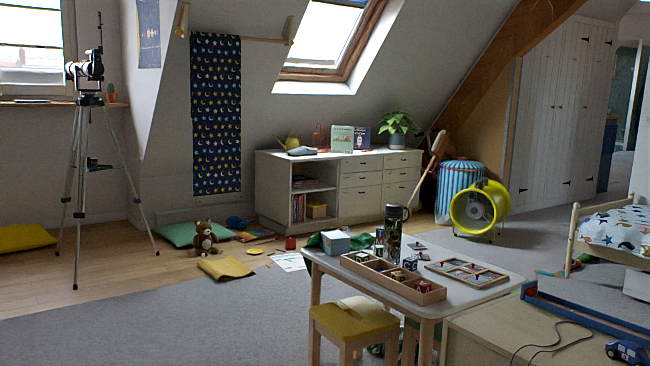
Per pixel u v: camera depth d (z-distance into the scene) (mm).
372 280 1697
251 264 3158
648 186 3413
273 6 3093
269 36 3256
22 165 3575
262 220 4032
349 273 1766
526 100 4454
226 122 3107
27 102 3374
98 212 3935
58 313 2420
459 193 3770
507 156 4371
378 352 2136
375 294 1733
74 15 3627
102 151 3873
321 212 3953
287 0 3106
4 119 3463
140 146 3611
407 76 4250
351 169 3940
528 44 4078
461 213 3971
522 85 4379
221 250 3325
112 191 3969
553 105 4681
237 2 2956
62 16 3570
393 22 3675
